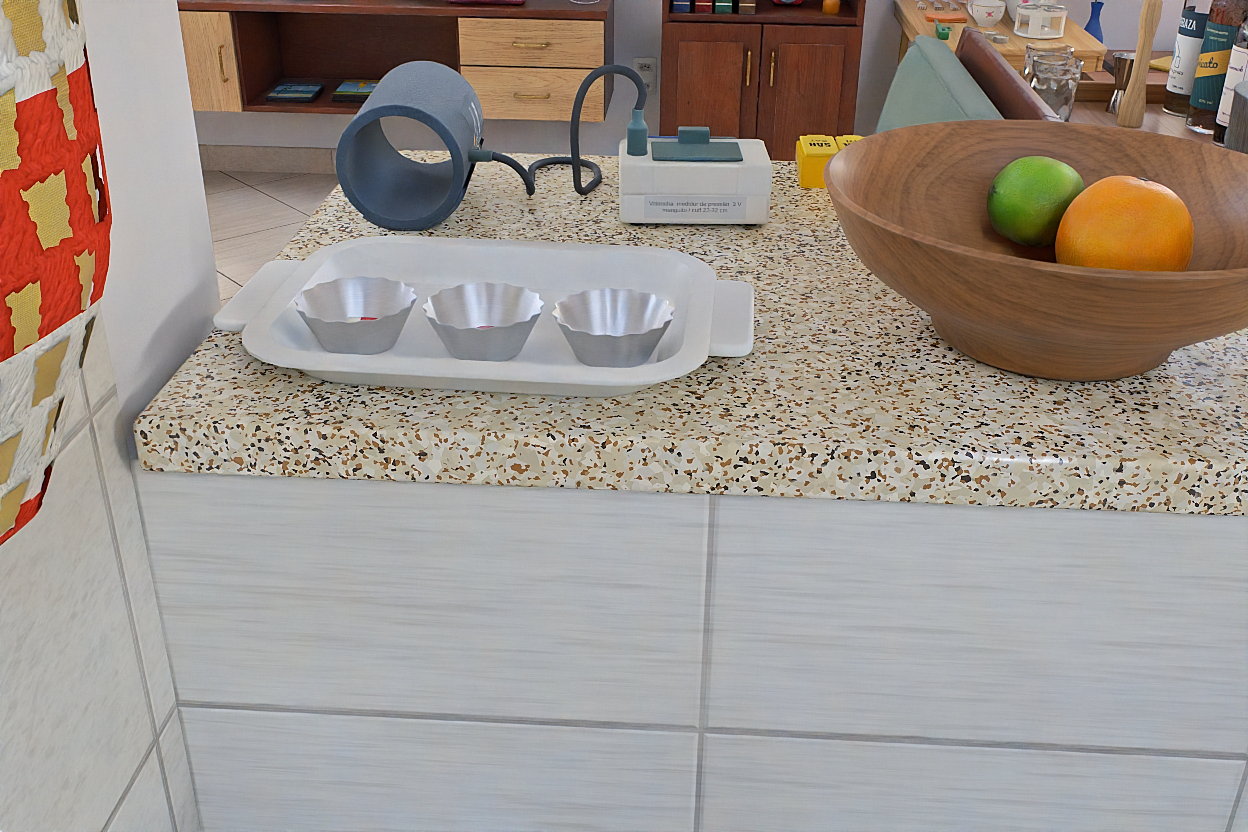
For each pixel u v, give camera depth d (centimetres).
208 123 425.3
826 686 69.6
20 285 26.9
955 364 69.9
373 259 78.6
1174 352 71.6
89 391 61.0
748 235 87.9
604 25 365.7
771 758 72.1
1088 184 79.9
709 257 84.0
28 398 29.2
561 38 366.1
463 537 66.5
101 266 29.9
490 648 69.7
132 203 65.2
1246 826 72.3
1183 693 68.3
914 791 72.6
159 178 68.3
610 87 397.4
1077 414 64.8
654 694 70.5
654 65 406.7
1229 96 182.1
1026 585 65.8
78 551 60.5
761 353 70.9
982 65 186.4
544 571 67.2
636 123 87.5
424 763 73.9
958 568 65.5
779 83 374.7
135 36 64.8
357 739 73.4
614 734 72.0
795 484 62.3
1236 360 70.8
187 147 71.9
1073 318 60.0
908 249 62.6
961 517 64.1
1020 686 68.8
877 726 70.6
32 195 27.1
